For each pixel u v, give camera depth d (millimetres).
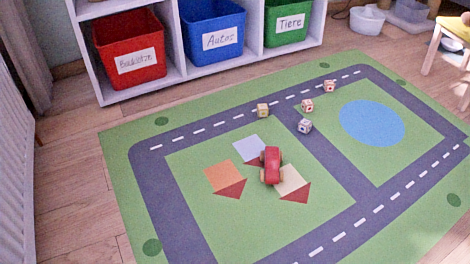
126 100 1115
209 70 1179
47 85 1054
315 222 713
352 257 637
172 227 717
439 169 808
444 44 1366
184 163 871
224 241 686
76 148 933
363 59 1291
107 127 1005
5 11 770
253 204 761
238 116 1018
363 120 985
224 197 780
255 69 1243
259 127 974
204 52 1154
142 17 1225
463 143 882
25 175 626
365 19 1430
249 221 725
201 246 678
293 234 693
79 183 825
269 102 1070
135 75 1081
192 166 861
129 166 866
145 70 1087
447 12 1862
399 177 798
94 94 1156
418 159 843
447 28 990
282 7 1170
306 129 929
